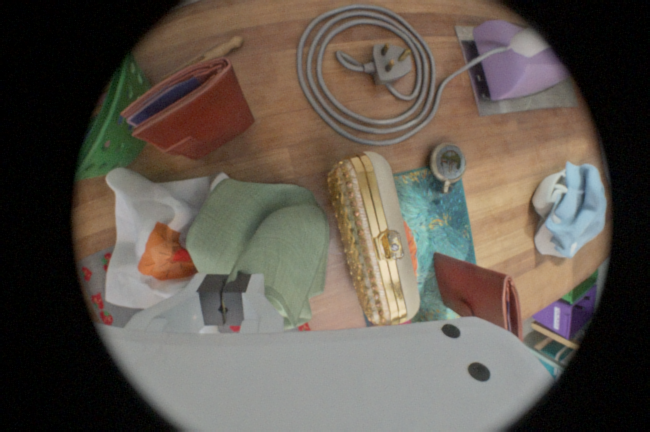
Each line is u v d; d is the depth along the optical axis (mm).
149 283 215
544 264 388
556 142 378
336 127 291
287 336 63
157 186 221
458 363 57
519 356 59
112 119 165
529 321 1579
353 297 317
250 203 228
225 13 259
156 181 259
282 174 288
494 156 349
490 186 351
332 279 310
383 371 54
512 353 60
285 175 289
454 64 326
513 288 216
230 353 54
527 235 374
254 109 276
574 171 358
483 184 348
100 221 246
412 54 312
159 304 77
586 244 416
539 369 54
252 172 281
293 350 58
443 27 319
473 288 254
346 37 292
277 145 285
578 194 343
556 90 368
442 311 345
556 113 376
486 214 352
